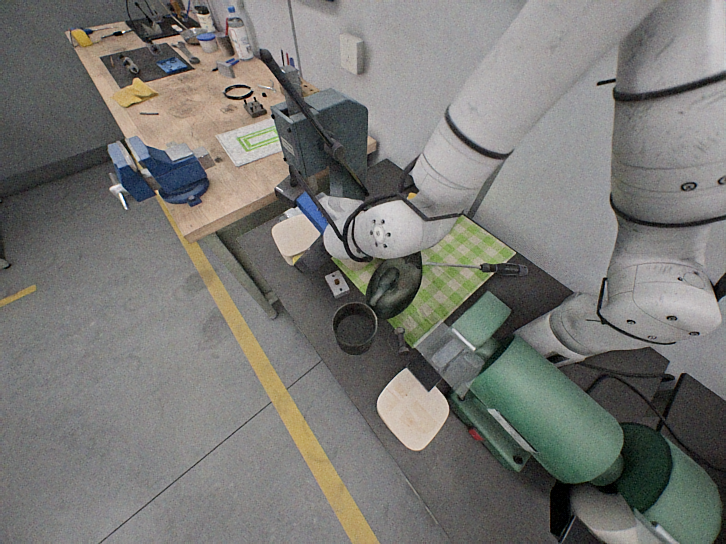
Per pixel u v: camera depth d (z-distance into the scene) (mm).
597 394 525
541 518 423
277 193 422
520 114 187
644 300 303
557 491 385
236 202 775
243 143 930
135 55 1333
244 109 1067
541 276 676
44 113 1746
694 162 191
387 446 471
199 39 1324
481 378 384
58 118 1801
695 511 268
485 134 202
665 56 180
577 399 347
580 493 370
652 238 291
